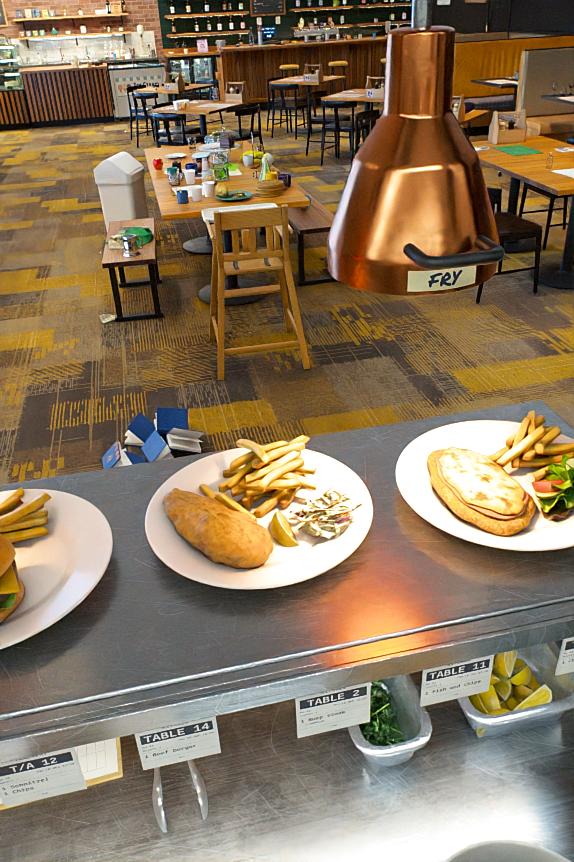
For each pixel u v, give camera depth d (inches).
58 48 560.93
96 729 26.27
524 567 31.77
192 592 31.34
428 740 35.84
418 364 157.53
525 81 326.90
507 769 36.92
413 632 29.01
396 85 25.24
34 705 26.61
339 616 29.75
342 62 497.70
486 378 150.50
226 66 509.12
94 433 138.12
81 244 248.85
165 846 34.31
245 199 173.95
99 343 174.96
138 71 495.72
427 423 42.70
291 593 31.02
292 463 35.80
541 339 165.85
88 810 36.01
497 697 38.72
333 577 31.76
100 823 35.41
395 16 603.29
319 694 28.59
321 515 33.53
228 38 583.81
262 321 182.39
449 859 31.38
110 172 224.64
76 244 249.12
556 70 327.52
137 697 26.90
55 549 33.78
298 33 518.38
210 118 502.56
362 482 36.05
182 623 29.80
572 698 37.45
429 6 24.45
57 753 26.91
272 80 434.35
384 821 34.88
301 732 29.55
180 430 128.71
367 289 27.11
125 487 38.39
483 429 40.20
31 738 25.75
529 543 31.72
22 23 548.04
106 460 127.22
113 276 179.95
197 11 569.46
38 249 245.93
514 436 37.77
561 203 267.60
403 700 38.87
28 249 246.45
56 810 36.09
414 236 25.73
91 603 31.03
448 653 28.60
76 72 486.10
